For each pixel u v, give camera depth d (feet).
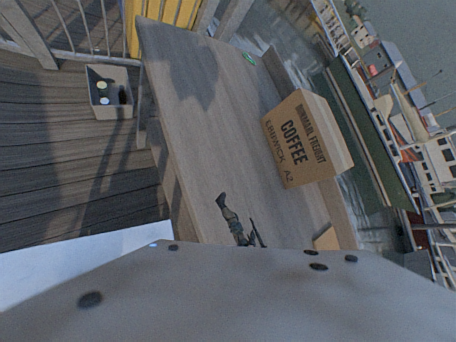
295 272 0.192
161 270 0.191
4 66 2.422
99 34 3.599
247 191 1.403
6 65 2.439
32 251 0.640
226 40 2.836
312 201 1.989
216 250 0.273
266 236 1.385
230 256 0.248
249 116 1.723
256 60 2.248
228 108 1.567
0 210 1.992
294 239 1.590
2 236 1.941
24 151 2.303
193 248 0.279
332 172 1.271
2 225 1.966
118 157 3.236
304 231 1.723
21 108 2.404
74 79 3.034
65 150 2.683
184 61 1.413
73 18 3.311
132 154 3.421
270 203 1.528
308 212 1.868
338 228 2.092
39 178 2.349
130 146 3.437
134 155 3.441
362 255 0.233
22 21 2.112
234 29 2.643
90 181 2.826
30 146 2.366
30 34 2.245
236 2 2.204
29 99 2.497
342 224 2.034
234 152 1.444
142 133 2.977
